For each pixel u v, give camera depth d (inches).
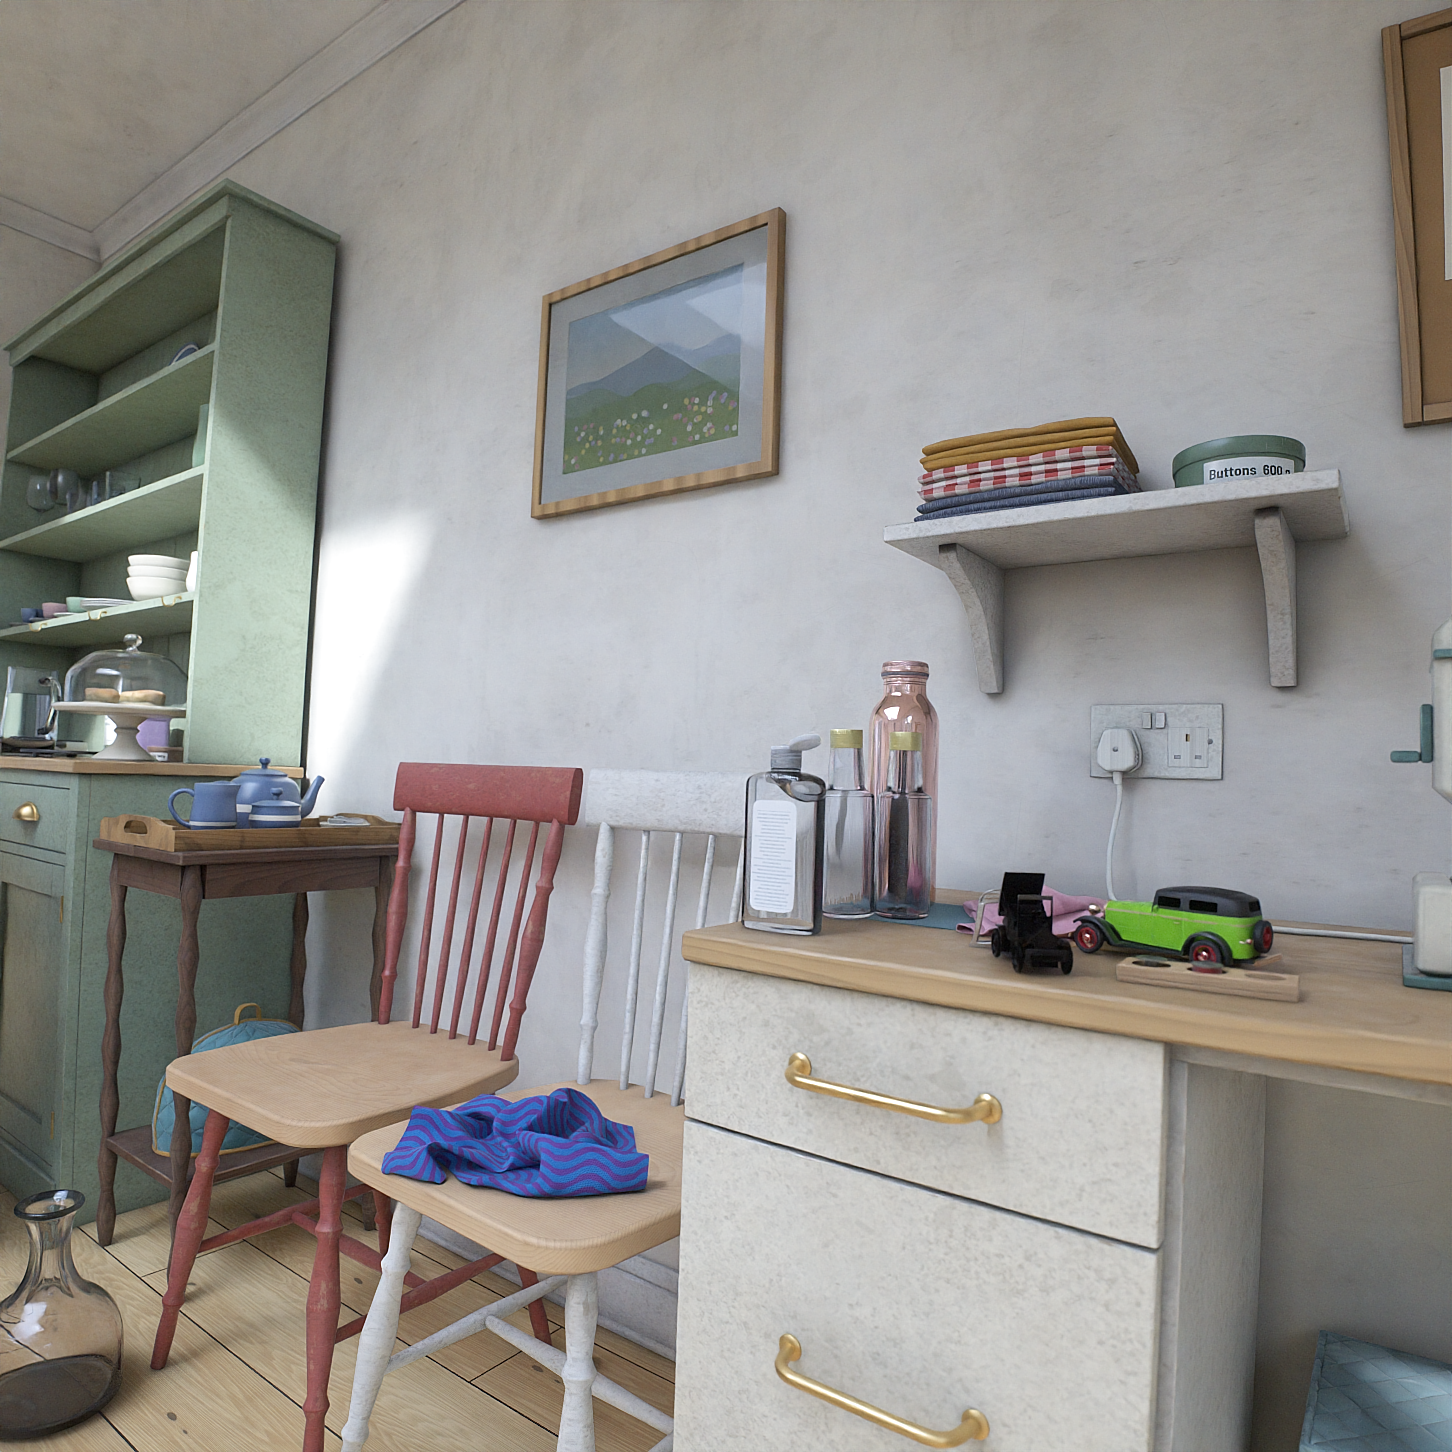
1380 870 38.01
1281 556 36.91
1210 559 42.61
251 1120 46.63
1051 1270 24.72
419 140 81.25
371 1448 46.99
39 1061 71.34
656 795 54.64
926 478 43.53
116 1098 66.11
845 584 53.62
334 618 83.42
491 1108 44.38
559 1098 43.94
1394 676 38.17
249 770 71.41
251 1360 53.63
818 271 56.04
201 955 75.87
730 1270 30.57
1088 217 46.77
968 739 48.82
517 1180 39.42
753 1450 29.60
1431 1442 29.36
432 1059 56.92
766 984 30.51
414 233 80.55
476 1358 55.25
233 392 78.46
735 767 57.20
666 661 60.87
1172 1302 23.71
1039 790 46.51
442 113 79.56
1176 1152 23.95
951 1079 26.72
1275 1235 39.19
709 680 58.77
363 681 80.17
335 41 86.62
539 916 57.21
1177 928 28.03
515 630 69.40
